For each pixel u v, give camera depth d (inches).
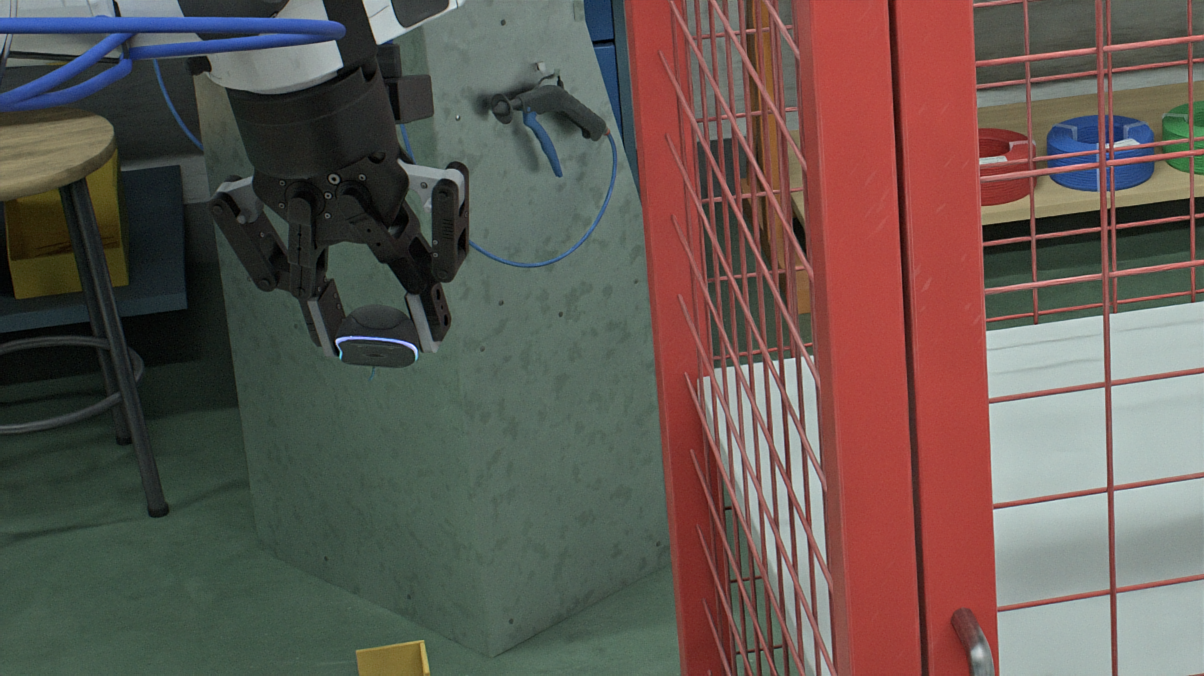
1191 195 74.00
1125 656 59.66
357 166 62.24
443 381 142.45
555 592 149.25
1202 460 67.16
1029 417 69.34
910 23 46.35
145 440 159.88
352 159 61.43
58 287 169.84
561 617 149.94
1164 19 203.63
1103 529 64.40
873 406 48.35
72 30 44.63
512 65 139.76
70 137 157.13
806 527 56.20
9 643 149.54
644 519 152.92
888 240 47.42
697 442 72.32
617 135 145.76
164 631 150.19
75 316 168.60
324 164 61.21
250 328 151.66
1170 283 185.11
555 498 147.86
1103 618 61.02
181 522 160.56
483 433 143.34
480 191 139.94
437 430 143.98
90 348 180.92
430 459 145.08
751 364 61.42
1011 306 182.69
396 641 148.66
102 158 155.39
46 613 152.15
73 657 148.14
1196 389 70.41
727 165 199.00
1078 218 194.81
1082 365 71.76
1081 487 66.16
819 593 62.26
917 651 50.12
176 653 148.21
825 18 45.89
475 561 145.26
